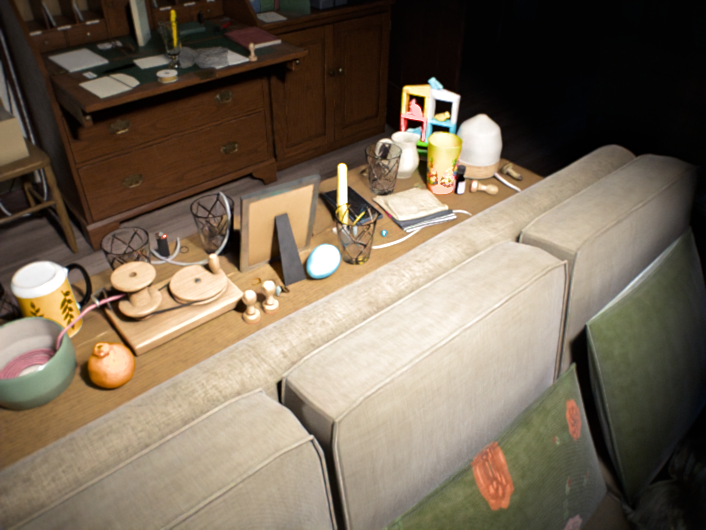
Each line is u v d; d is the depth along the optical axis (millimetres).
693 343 1138
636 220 1130
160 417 763
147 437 744
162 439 711
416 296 931
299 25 2697
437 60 2874
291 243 1081
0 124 2075
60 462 705
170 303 1016
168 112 2403
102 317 1022
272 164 2900
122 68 2076
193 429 721
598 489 1063
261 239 1082
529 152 3286
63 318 952
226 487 639
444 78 2859
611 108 3295
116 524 605
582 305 1089
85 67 2088
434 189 1374
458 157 1329
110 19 2341
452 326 856
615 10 4402
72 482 691
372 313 947
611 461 1201
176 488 641
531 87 4100
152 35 2414
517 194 1248
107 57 2188
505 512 888
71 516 618
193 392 796
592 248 1045
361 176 1438
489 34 4388
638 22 3114
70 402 871
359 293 972
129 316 987
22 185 2640
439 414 851
